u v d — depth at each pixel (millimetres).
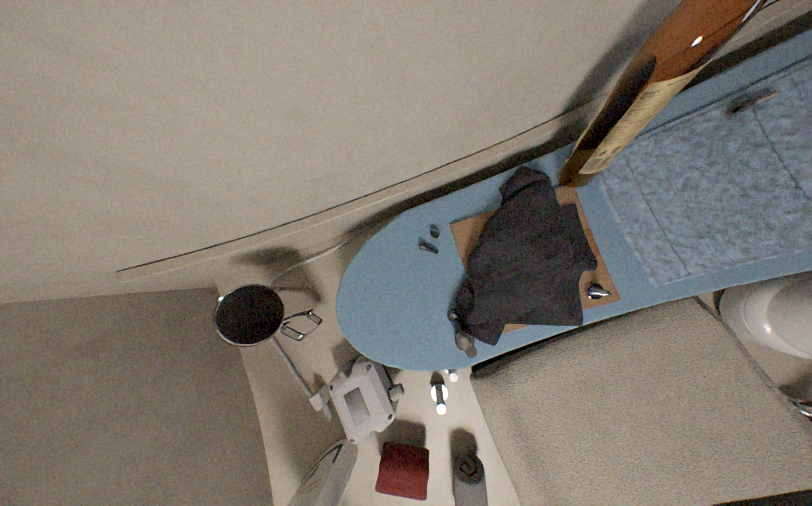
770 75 322
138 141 157
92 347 353
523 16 165
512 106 250
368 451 384
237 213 254
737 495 344
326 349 391
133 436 357
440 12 140
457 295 300
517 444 319
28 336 326
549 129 315
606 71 274
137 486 353
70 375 335
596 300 306
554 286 291
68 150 158
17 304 330
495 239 281
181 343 422
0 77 127
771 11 318
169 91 135
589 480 336
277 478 384
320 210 311
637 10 216
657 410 347
